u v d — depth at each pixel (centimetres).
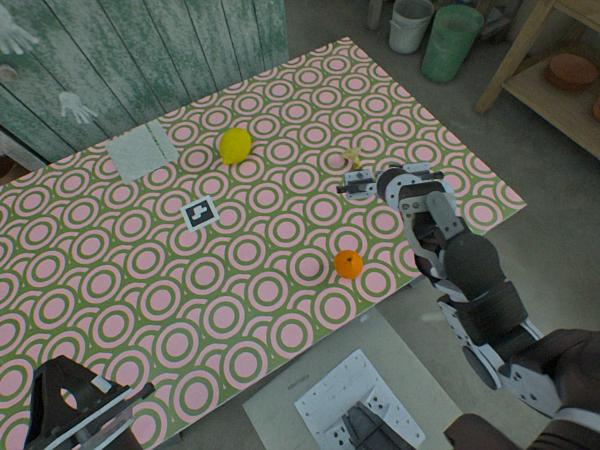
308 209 69.6
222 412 118.3
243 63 99.6
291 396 78.9
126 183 74.4
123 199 72.7
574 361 20.5
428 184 37.2
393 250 64.4
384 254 64.1
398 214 68.1
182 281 63.2
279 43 101.1
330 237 66.3
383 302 134.4
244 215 69.5
